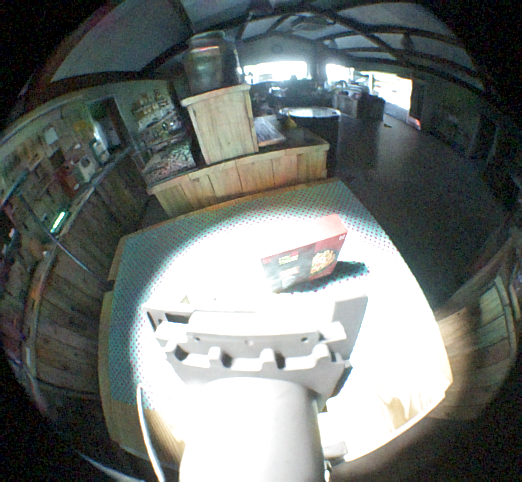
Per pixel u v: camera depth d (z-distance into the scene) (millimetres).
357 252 565
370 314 425
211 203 887
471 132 1737
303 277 492
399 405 215
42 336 295
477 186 1661
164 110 4411
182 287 575
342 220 666
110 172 1444
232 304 514
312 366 51
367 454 304
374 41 2139
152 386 345
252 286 548
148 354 418
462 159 2462
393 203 1639
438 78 1738
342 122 3695
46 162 693
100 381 313
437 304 877
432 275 1041
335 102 4570
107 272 1238
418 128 3619
